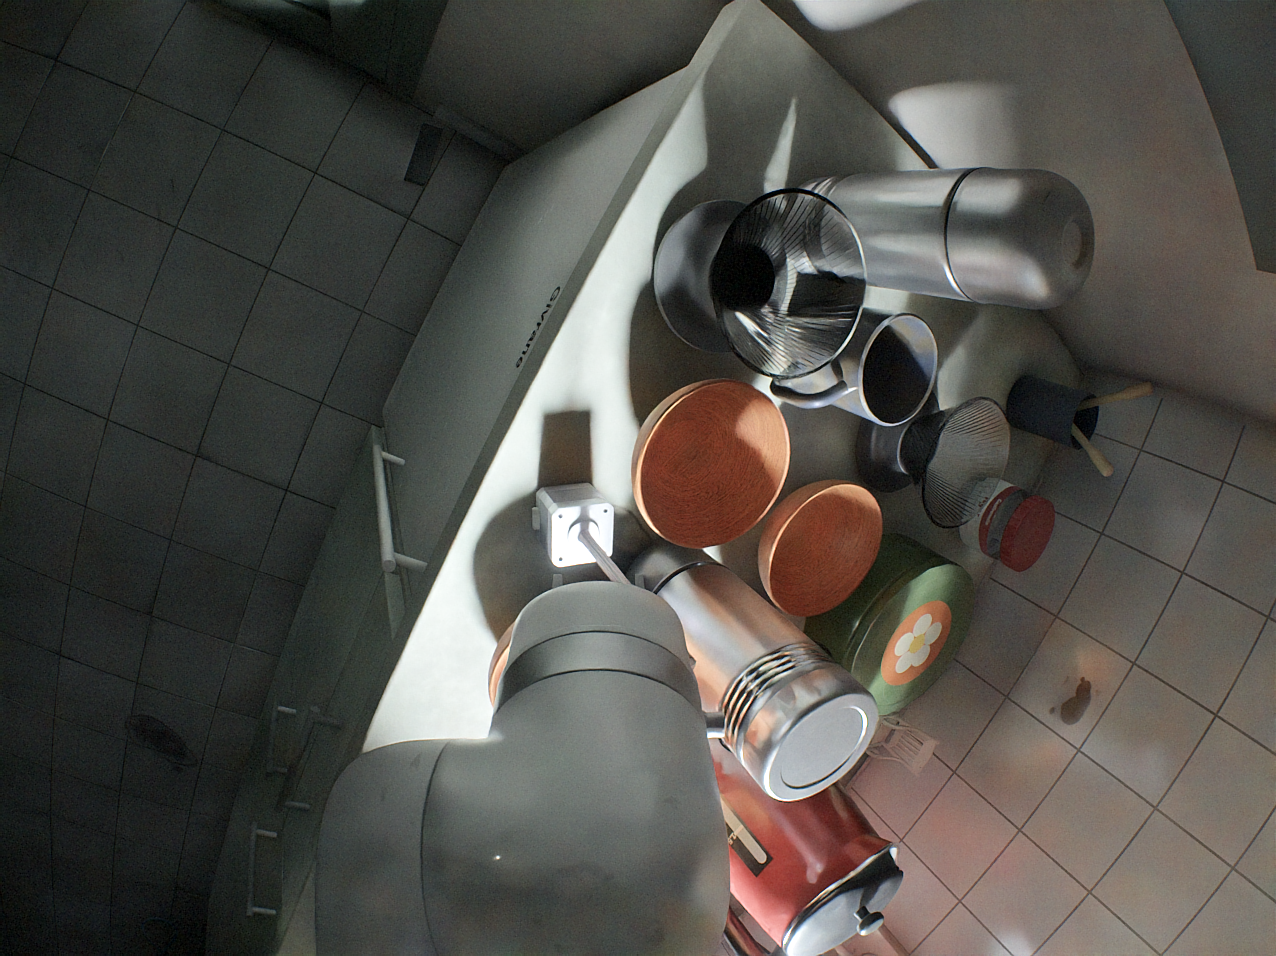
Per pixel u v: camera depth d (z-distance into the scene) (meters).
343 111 1.011
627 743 0.165
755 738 0.307
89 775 1.218
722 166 0.401
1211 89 0.155
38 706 1.117
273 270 1.069
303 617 1.073
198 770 1.335
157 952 1.467
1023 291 0.275
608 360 0.421
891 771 0.695
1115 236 0.401
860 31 0.366
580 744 0.165
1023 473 0.654
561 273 0.526
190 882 1.430
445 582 0.432
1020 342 0.578
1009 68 0.313
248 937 0.705
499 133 1.042
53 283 0.899
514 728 0.180
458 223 1.167
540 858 0.135
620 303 0.410
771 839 0.448
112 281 0.949
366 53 0.883
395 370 1.222
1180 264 0.367
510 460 0.420
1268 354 0.363
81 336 0.955
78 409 0.993
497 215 0.938
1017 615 0.638
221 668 1.279
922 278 0.334
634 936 0.125
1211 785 0.385
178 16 0.821
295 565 1.274
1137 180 0.324
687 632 0.383
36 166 0.808
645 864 0.133
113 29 0.776
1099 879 0.438
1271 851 0.305
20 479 0.978
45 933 1.282
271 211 1.028
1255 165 0.168
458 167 1.128
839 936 0.420
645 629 0.237
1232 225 0.285
